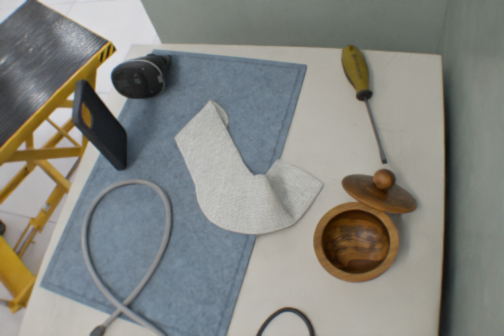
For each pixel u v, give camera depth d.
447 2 0.739
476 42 0.515
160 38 1.001
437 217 0.549
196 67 0.749
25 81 1.068
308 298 0.530
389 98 0.652
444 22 0.769
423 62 0.674
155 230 0.610
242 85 0.711
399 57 0.687
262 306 0.535
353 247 0.541
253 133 0.661
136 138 0.696
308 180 0.605
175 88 0.733
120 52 1.975
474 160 0.492
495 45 0.428
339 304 0.519
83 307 0.573
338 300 0.522
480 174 0.459
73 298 0.578
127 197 0.644
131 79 0.701
